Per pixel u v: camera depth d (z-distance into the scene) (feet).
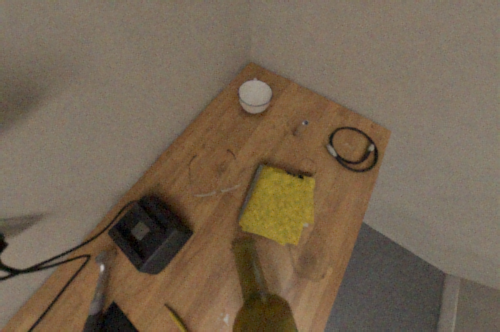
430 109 1.129
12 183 0.590
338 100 1.533
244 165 1.246
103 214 1.120
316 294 0.938
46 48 0.484
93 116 0.715
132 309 0.891
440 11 0.757
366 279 3.380
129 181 1.173
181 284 0.944
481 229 1.783
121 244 0.824
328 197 1.163
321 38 1.172
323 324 0.883
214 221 1.086
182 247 1.021
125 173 1.093
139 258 0.802
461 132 1.127
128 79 0.760
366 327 3.064
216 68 1.325
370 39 1.009
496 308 2.609
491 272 2.391
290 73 1.600
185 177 1.199
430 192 1.793
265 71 1.649
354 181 1.214
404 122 1.322
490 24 0.703
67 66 0.549
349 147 1.327
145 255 0.838
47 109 0.565
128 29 0.644
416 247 3.302
